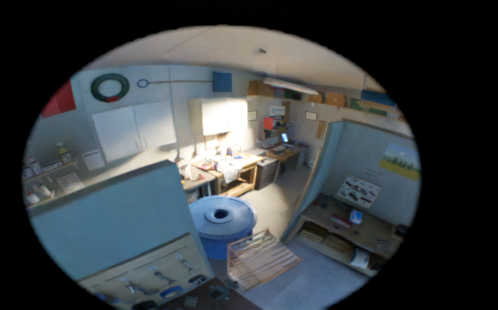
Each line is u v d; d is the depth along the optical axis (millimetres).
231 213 1514
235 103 2019
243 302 665
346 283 1158
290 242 1958
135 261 299
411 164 805
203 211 1566
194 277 558
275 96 2480
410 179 852
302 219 1513
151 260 337
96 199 197
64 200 170
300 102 3198
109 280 265
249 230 1320
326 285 1211
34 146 904
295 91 3090
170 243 355
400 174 922
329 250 1511
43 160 1034
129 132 1370
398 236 905
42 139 940
